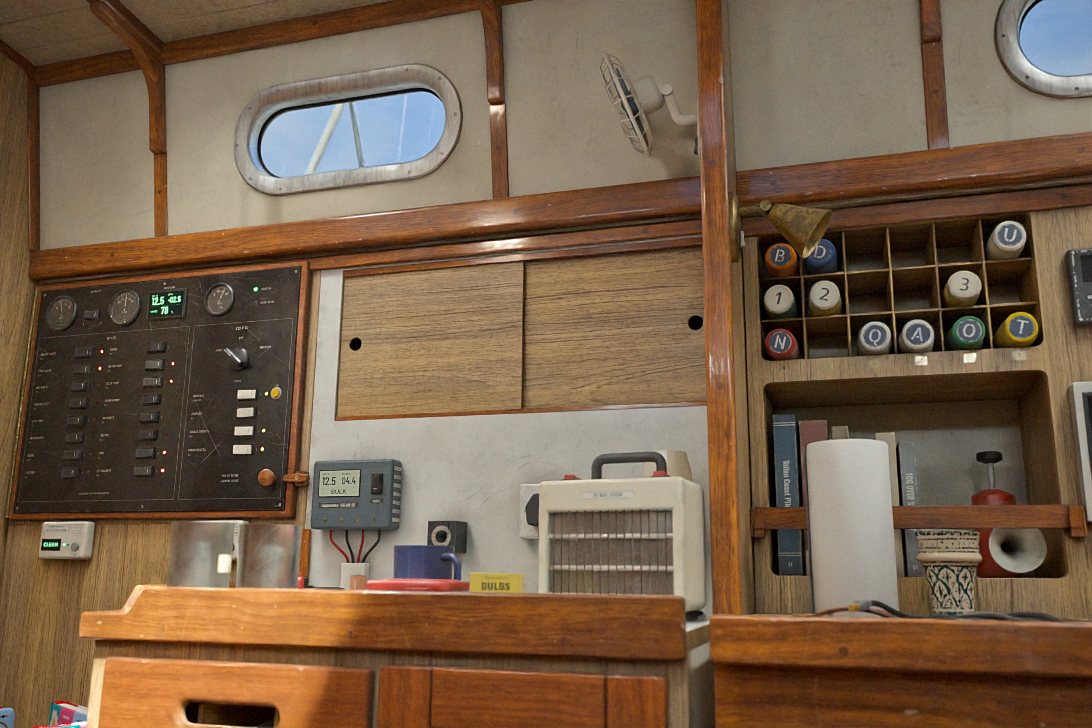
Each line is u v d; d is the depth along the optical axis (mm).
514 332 1581
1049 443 1348
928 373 1385
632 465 1468
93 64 1882
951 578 1185
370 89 1713
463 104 1654
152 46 1811
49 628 1729
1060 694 840
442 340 1618
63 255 1869
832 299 1431
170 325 1767
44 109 1931
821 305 1435
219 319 1737
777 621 896
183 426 1711
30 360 1854
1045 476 1387
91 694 1139
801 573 1410
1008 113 1392
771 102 1496
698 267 1519
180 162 1824
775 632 894
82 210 1888
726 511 1175
